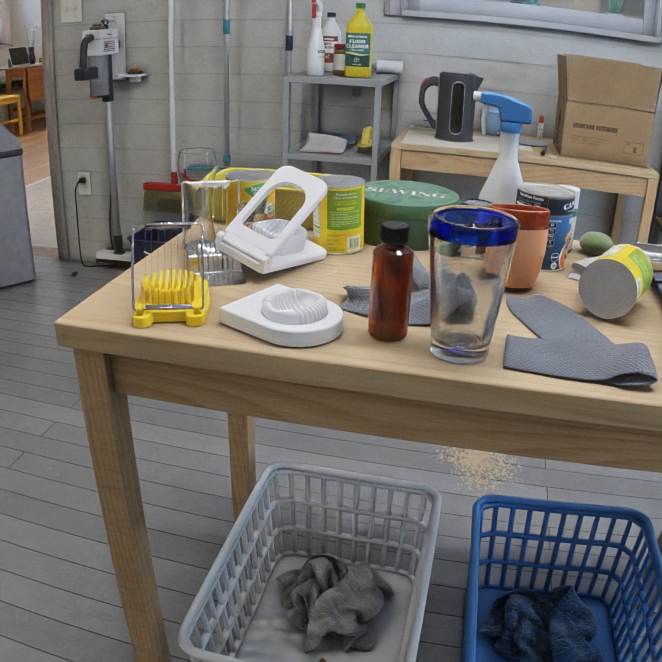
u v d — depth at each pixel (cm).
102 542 151.3
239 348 71.1
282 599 136.9
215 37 266.7
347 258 98.1
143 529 92.6
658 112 240.8
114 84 284.4
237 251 88.4
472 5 246.5
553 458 71.1
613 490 175.9
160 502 166.4
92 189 308.1
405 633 122.8
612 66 201.1
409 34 250.6
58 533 152.6
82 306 79.4
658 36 228.6
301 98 270.2
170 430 196.2
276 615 134.5
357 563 148.7
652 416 63.8
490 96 98.7
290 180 91.7
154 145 292.3
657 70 197.7
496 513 135.9
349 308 81.1
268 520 143.5
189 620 102.7
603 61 201.1
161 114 285.7
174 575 143.7
